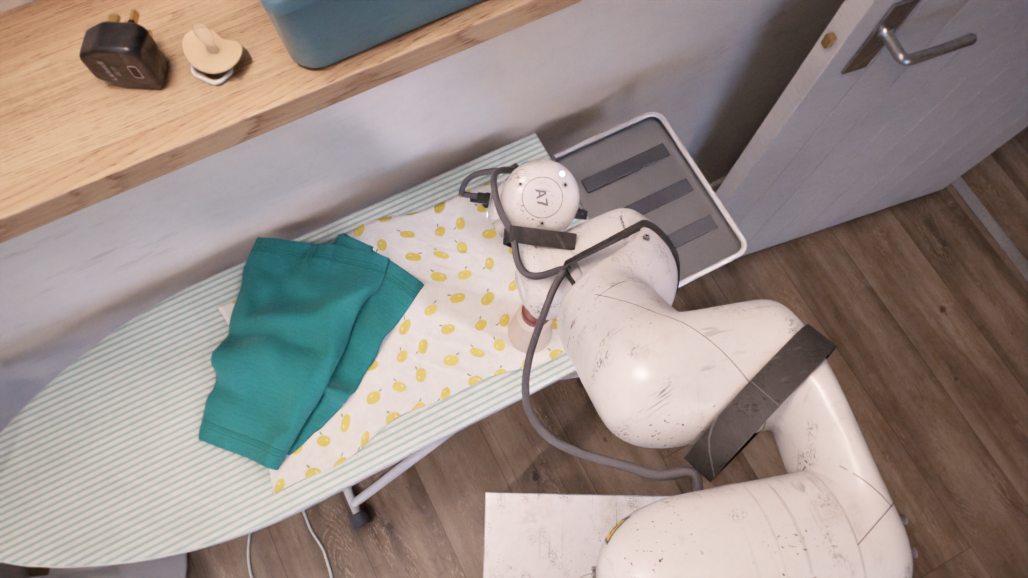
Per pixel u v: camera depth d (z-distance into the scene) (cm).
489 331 98.4
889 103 126.0
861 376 187.5
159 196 86.1
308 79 54.8
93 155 52.3
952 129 153.4
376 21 53.0
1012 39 118.0
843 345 190.1
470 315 99.1
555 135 123.2
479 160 106.9
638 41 108.3
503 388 96.0
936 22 102.3
